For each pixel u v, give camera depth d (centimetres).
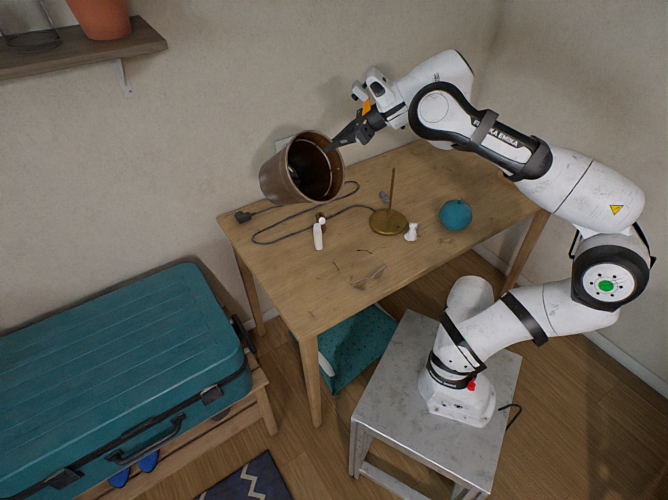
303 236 135.3
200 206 138.5
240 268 157.1
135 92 105.9
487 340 83.3
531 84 165.6
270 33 116.4
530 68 163.2
